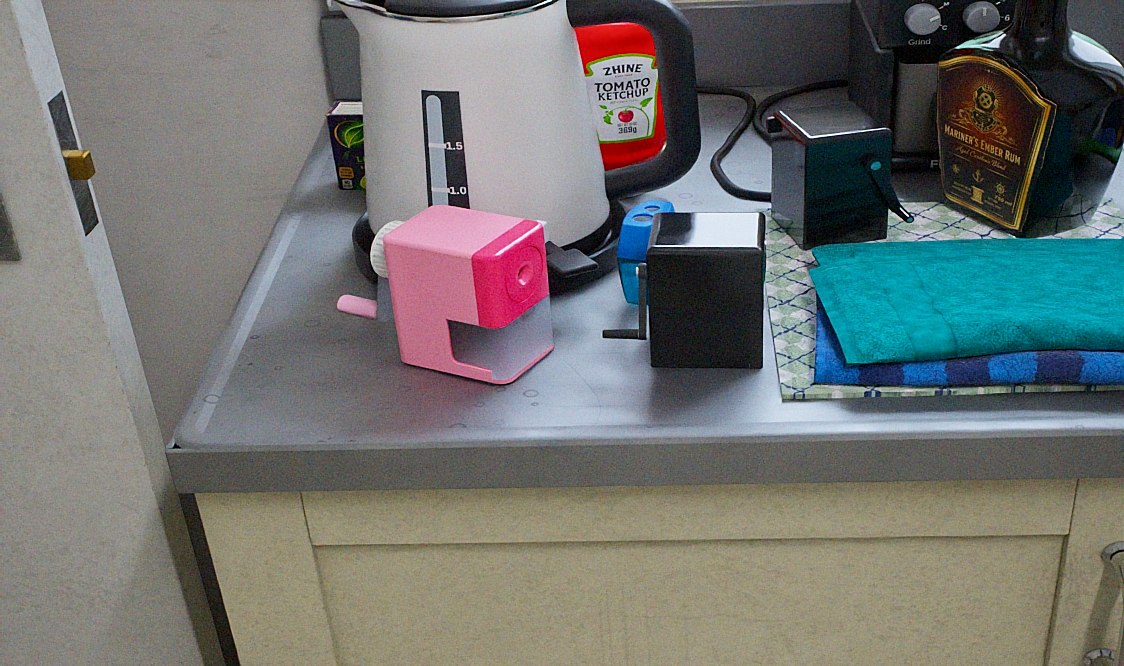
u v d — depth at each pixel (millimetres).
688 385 935
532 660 1033
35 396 1145
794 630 1008
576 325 1008
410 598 1004
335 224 1164
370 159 1044
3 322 1107
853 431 880
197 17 1370
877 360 902
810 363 943
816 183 1046
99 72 1405
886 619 999
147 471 1179
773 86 1371
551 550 975
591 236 1059
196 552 1746
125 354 1135
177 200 1480
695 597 994
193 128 1434
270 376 970
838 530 946
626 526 951
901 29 1123
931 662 1020
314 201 1204
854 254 1024
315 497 946
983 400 904
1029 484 919
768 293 1023
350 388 952
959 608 991
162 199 1480
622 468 897
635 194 1076
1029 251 999
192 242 1507
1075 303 932
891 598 988
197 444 903
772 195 1112
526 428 901
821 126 1045
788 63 1358
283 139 1437
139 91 1414
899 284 964
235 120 1428
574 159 1026
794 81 1368
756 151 1247
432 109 983
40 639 1301
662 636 1015
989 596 984
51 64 1013
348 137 1190
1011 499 927
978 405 900
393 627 1020
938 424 882
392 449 895
